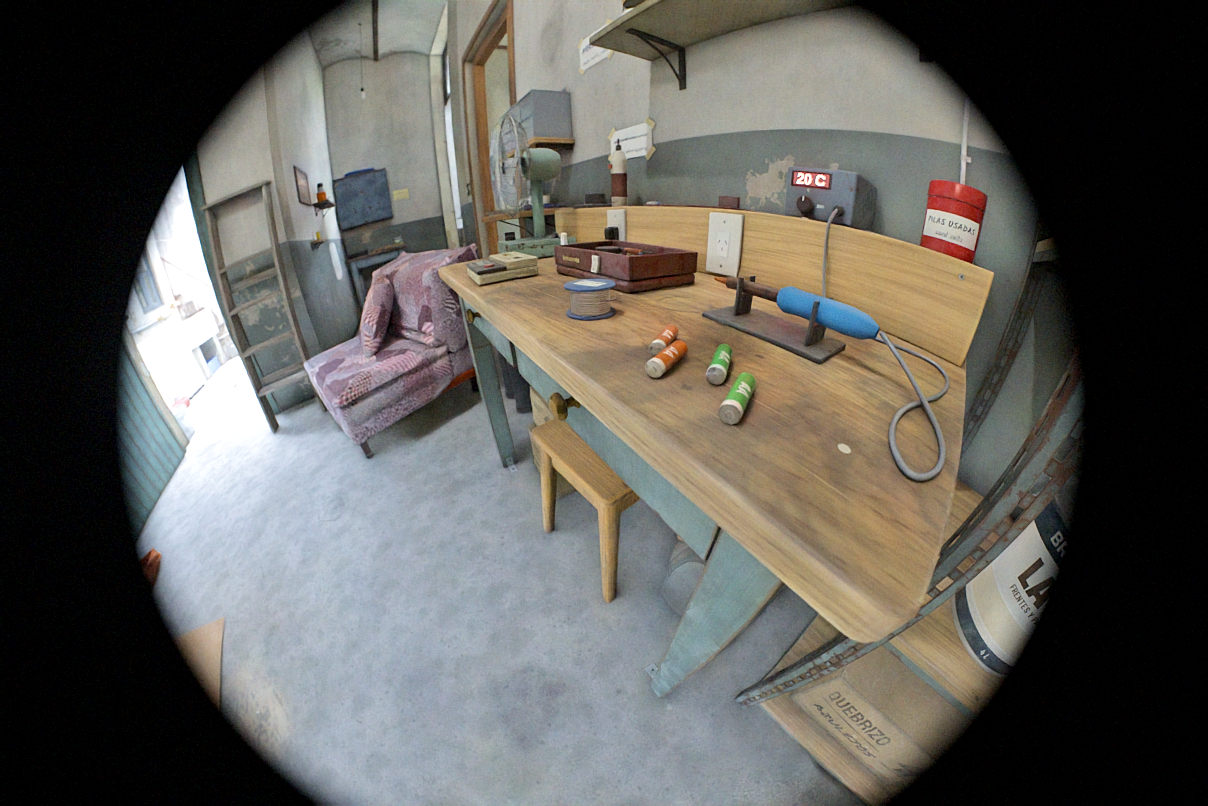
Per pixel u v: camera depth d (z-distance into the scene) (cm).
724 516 15.5
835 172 32.2
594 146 91.3
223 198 84.4
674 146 67.0
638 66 61.2
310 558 84.4
